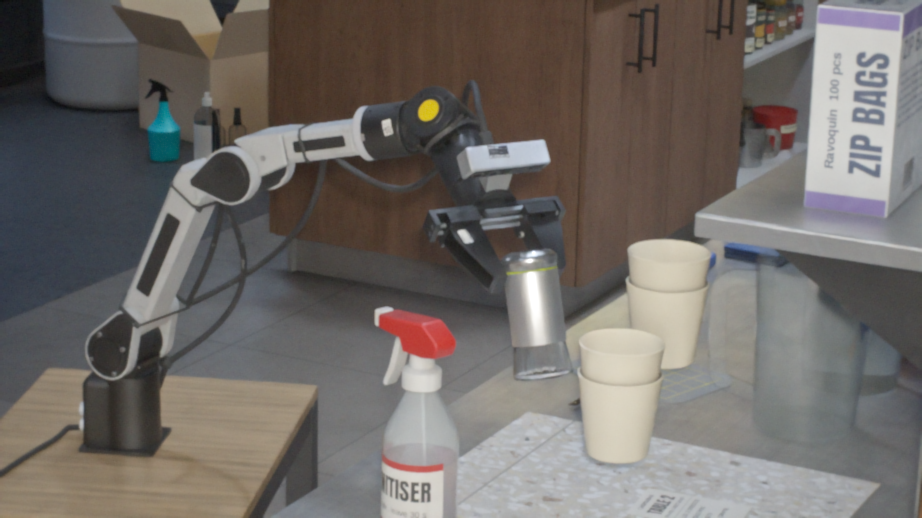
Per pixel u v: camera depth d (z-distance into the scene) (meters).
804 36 6.897
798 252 1.691
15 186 6.829
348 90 5.772
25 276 5.912
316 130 2.312
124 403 2.506
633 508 2.163
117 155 7.246
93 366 2.496
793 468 2.278
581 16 5.392
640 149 5.792
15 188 6.806
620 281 5.967
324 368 5.244
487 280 2.137
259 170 2.348
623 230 5.772
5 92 8.149
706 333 2.715
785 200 1.766
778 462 2.302
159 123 7.149
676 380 2.537
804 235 1.683
